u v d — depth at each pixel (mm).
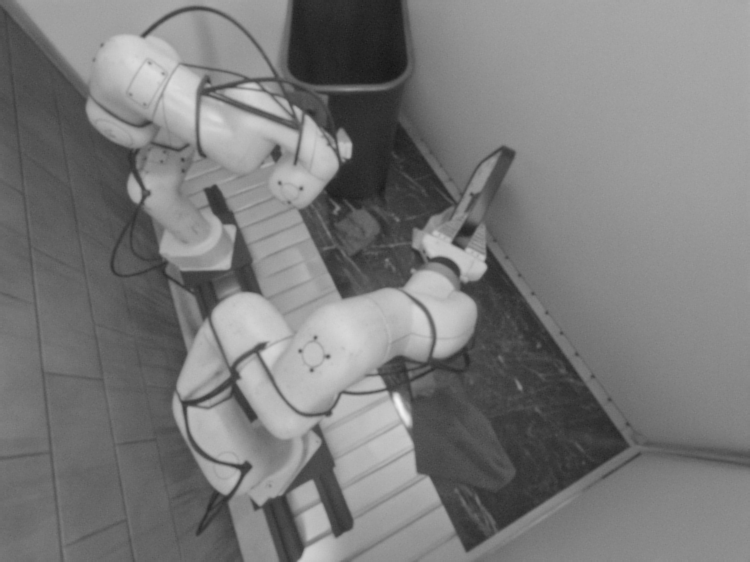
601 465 711
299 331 301
